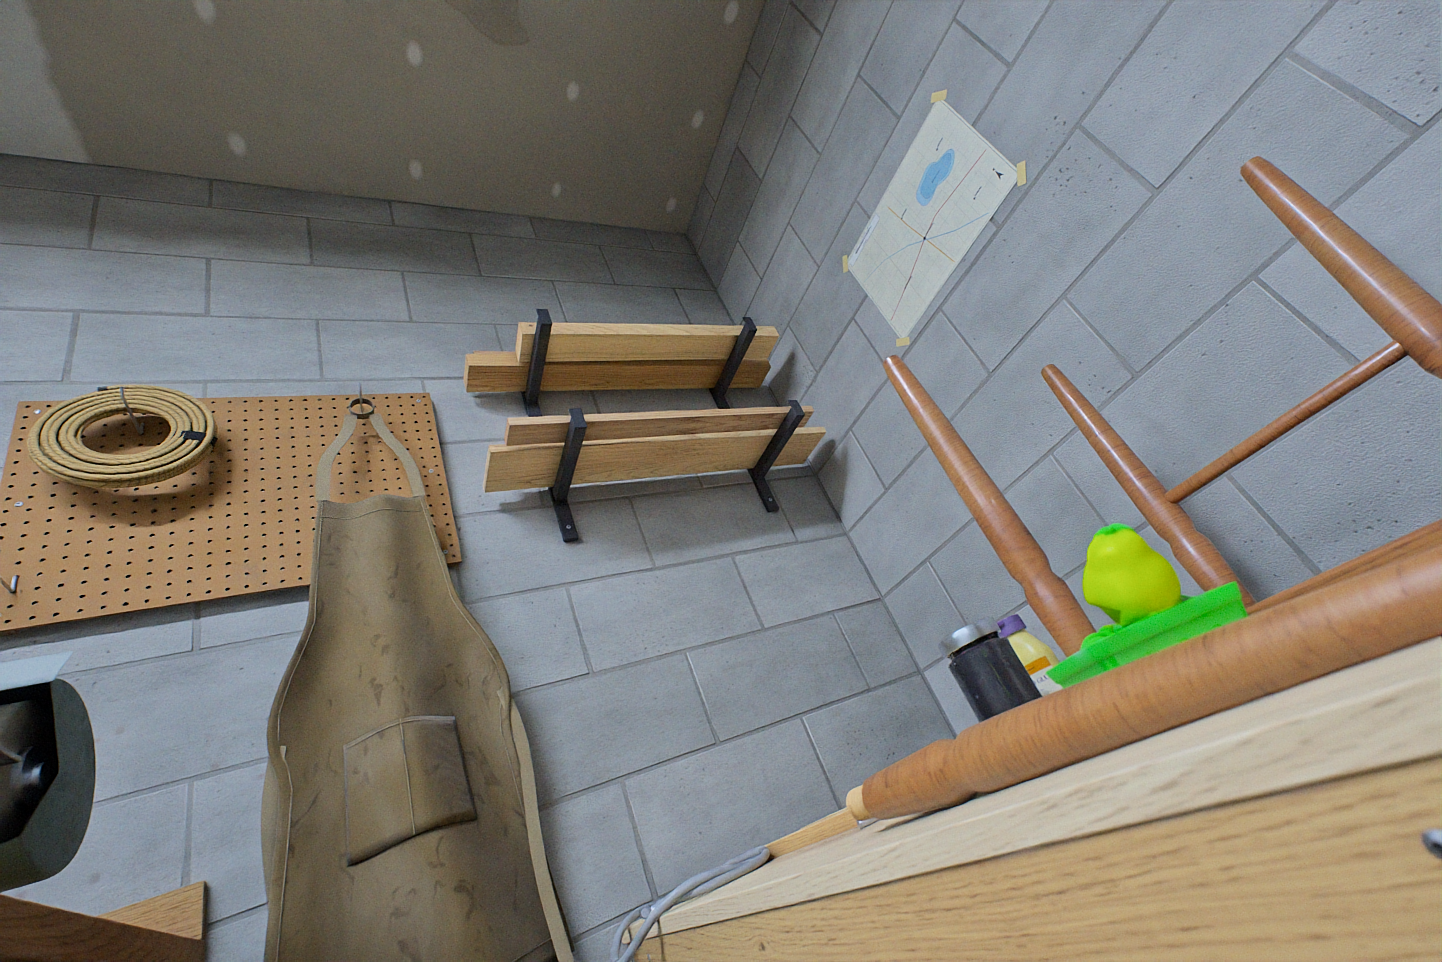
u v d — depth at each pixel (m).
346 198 1.782
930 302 1.394
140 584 1.022
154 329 1.326
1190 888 0.234
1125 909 0.256
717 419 1.451
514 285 1.825
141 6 1.340
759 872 0.710
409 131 1.718
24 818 0.597
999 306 1.250
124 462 1.051
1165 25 0.956
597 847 1.063
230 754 0.957
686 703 1.272
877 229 1.508
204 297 1.416
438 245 1.807
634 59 1.785
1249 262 0.898
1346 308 0.816
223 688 1.002
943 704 1.487
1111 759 0.293
